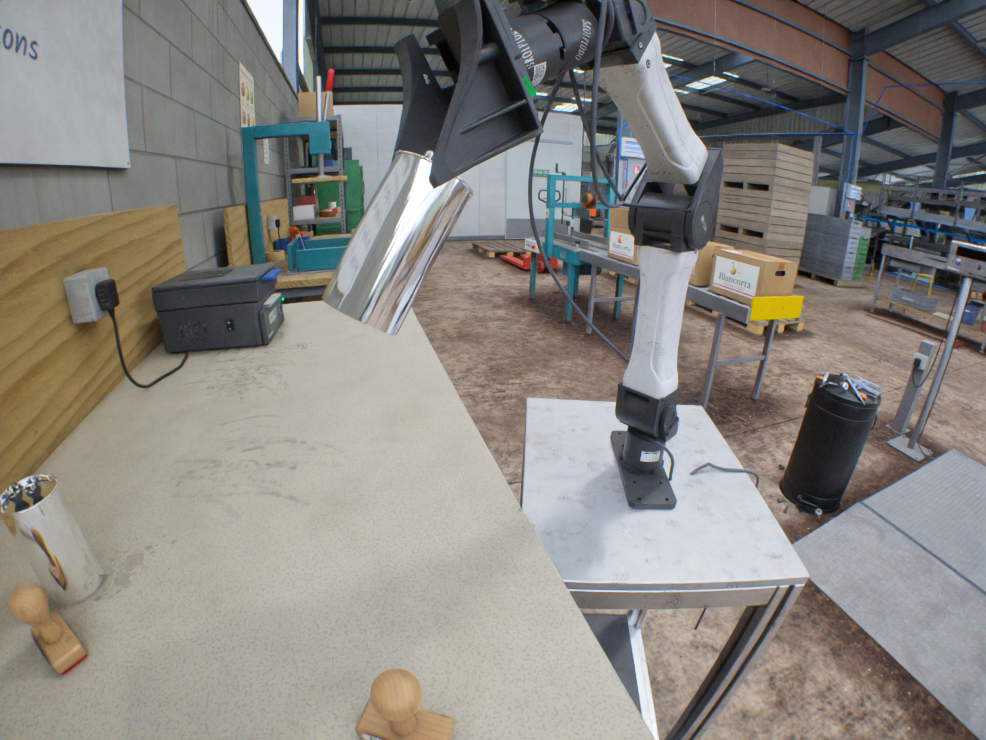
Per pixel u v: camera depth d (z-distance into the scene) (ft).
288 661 0.984
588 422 2.668
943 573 3.792
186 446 1.893
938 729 2.418
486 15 0.752
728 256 7.686
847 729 2.687
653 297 1.759
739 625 1.741
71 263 2.000
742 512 1.855
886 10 20.037
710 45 34.490
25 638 0.859
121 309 2.607
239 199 7.048
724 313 7.564
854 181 27.227
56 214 2.120
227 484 1.658
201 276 3.078
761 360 8.551
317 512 1.547
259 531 1.429
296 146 15.464
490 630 1.116
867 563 4.307
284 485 1.681
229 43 5.826
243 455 1.858
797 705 3.019
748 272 7.260
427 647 1.061
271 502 1.579
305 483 1.702
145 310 2.992
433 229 0.941
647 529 1.798
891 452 6.729
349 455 1.900
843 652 3.413
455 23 0.845
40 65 1.708
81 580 1.027
